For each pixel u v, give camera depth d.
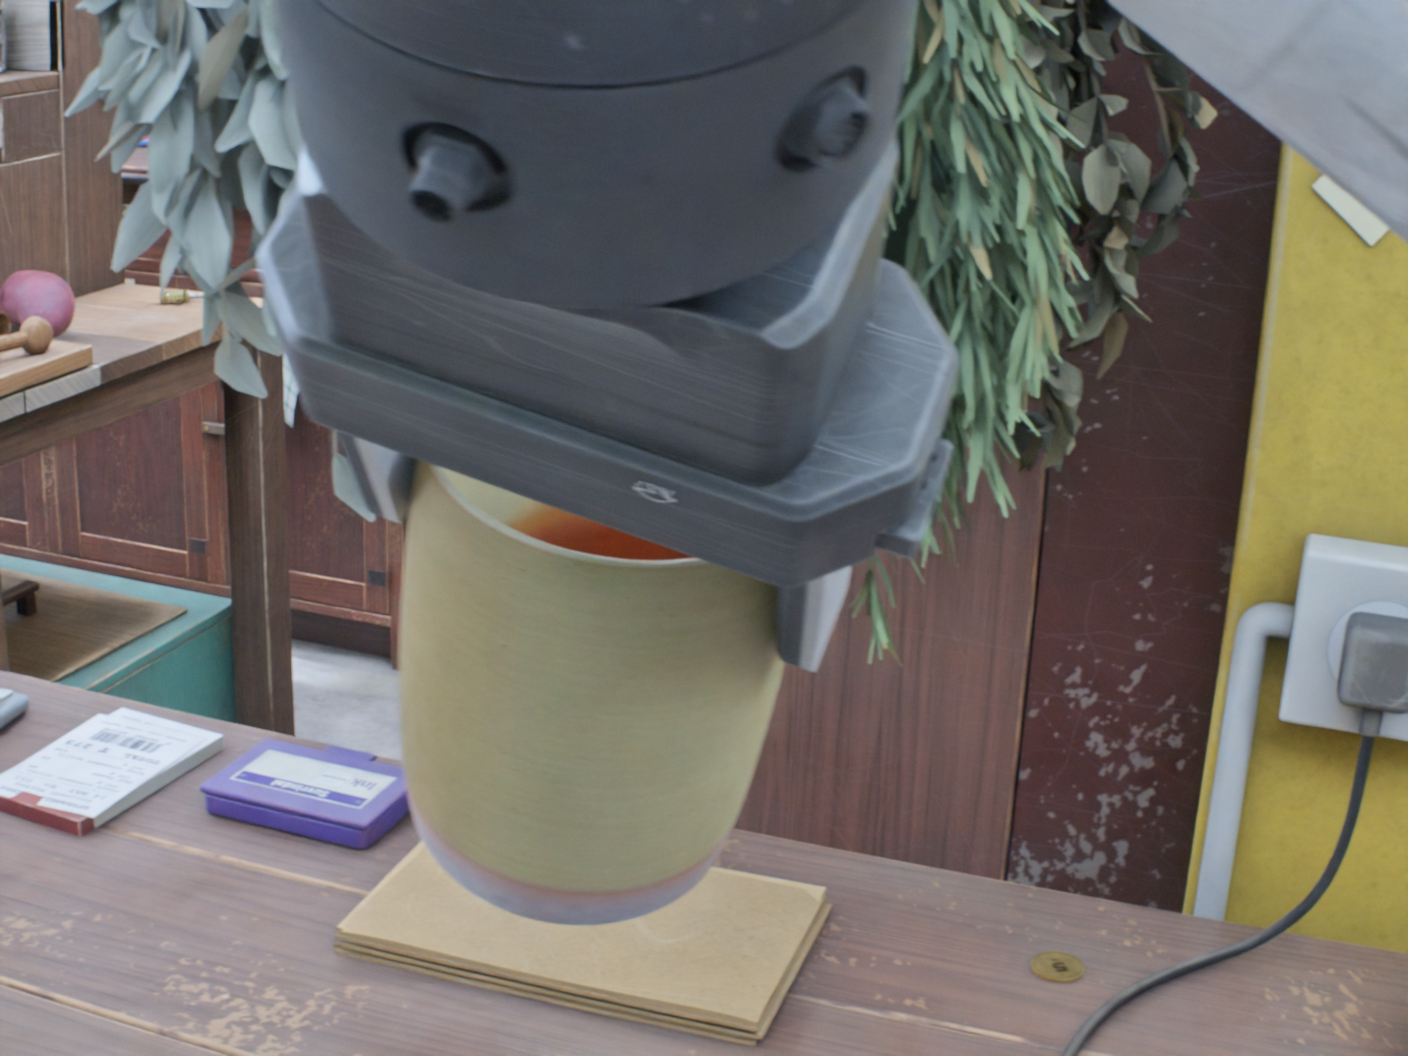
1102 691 0.984
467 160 0.224
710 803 0.395
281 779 0.988
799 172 0.239
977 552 0.986
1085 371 0.940
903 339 0.315
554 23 0.204
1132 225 0.776
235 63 0.640
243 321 0.726
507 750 0.374
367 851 0.954
